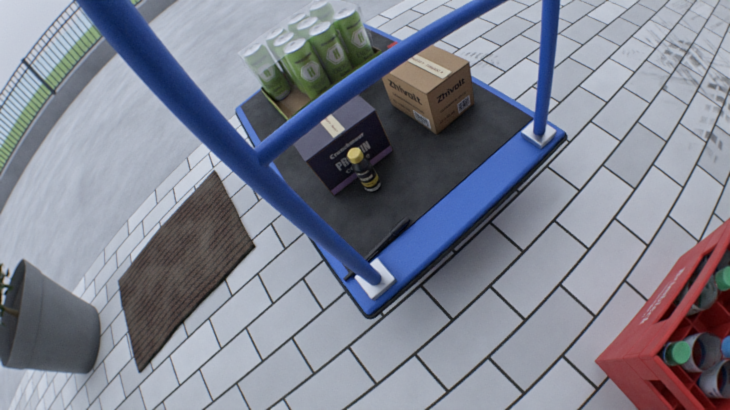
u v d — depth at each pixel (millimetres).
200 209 890
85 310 712
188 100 161
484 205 543
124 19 105
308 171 660
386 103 714
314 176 649
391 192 590
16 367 364
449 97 590
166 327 695
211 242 813
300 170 667
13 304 509
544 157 579
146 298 764
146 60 127
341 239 372
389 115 692
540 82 468
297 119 237
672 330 303
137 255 858
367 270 447
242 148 212
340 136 529
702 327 460
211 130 183
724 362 321
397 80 590
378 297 499
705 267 344
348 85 247
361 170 536
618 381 444
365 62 751
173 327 692
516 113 626
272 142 232
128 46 115
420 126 657
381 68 255
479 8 278
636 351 347
